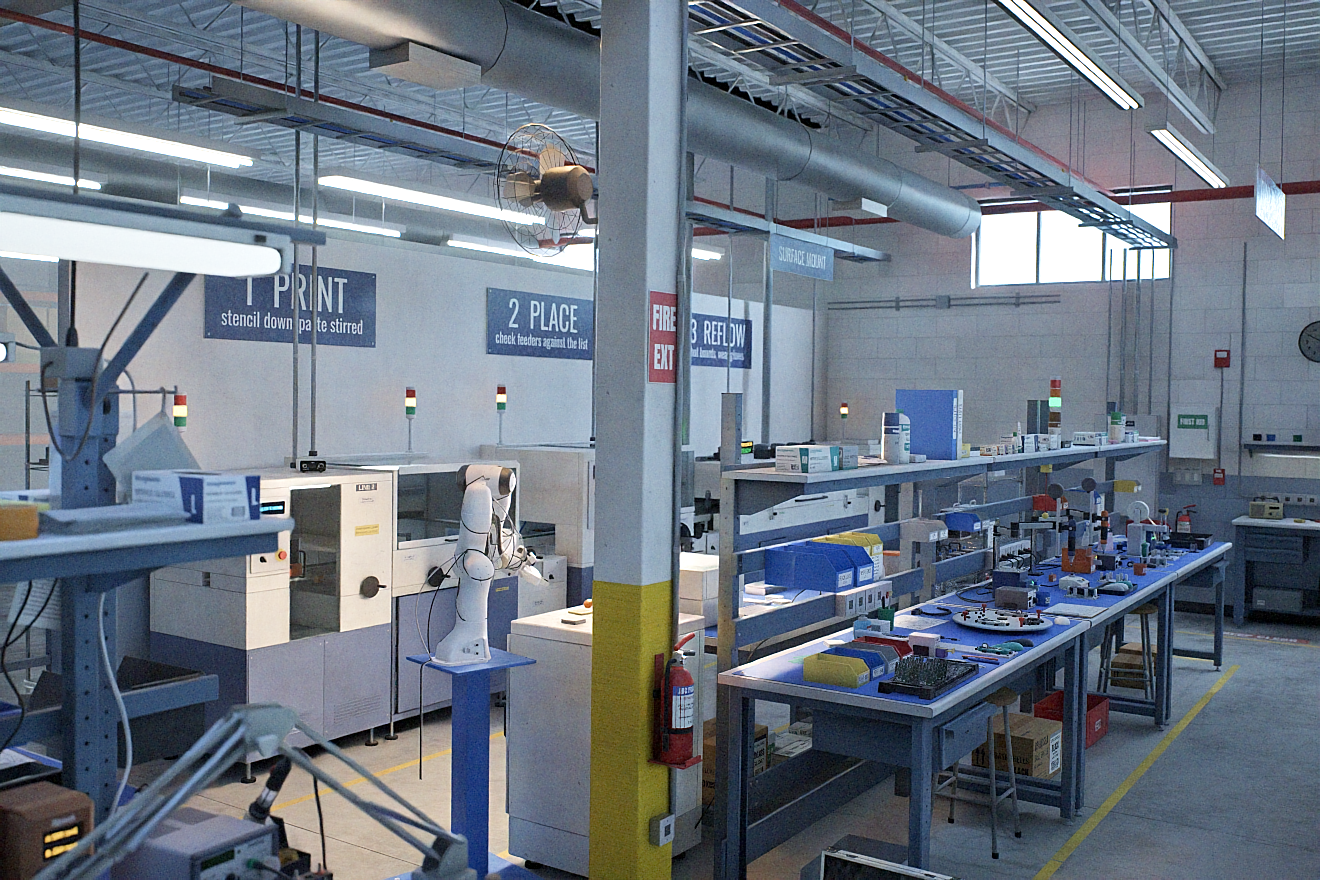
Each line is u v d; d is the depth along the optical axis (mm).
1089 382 11045
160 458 2526
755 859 4310
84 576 2387
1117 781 5812
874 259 11832
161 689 2653
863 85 5334
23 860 1992
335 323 7097
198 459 6372
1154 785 5756
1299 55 9459
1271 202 5518
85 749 2397
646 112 3892
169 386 6218
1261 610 9988
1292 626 9985
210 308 6392
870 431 12254
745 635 4201
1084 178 9727
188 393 6311
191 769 5786
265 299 6682
